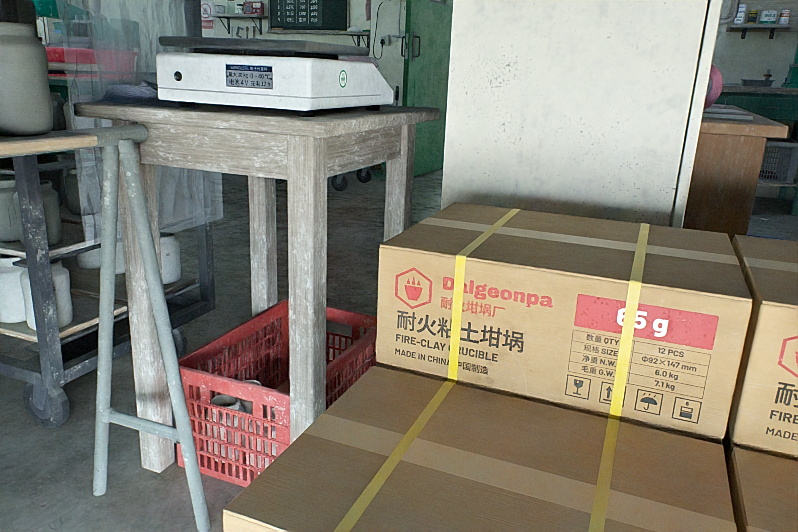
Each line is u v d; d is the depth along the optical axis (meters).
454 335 0.789
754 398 0.672
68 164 1.338
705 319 0.670
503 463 0.638
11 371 1.389
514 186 1.134
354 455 0.642
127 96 1.167
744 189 1.305
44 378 1.351
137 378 1.292
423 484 0.601
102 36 5.231
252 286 1.637
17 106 0.705
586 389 0.741
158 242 1.235
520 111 1.097
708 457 0.664
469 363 0.791
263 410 1.239
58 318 1.400
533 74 1.073
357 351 1.430
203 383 1.269
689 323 0.677
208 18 6.438
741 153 1.291
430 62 5.111
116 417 1.189
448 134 1.157
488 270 0.751
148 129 1.137
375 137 1.248
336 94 1.047
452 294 0.777
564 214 1.112
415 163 5.183
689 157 1.015
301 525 0.541
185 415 1.129
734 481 0.646
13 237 1.378
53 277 1.373
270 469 0.614
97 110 1.101
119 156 1.021
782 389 0.659
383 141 1.287
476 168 1.153
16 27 0.695
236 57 1.005
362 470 0.618
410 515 0.558
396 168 1.397
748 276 0.747
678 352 0.690
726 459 0.709
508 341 0.764
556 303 0.729
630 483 0.615
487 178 1.149
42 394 1.445
